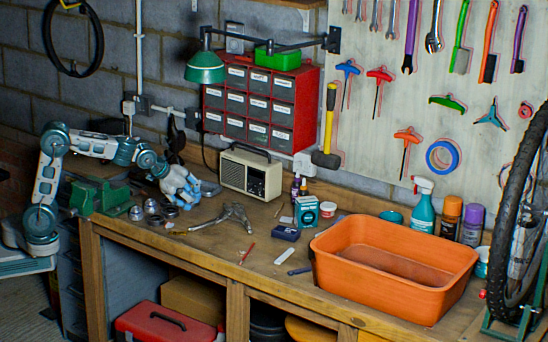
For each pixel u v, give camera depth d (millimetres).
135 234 2881
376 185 2975
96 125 3764
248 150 3183
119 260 3417
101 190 2909
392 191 2943
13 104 4101
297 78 2836
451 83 2632
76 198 2865
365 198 2993
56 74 3823
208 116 3116
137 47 3419
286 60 2859
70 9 3628
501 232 1939
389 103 2791
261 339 3154
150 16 3356
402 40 2686
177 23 3283
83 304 3533
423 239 2587
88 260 3137
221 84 3037
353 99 2870
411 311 2352
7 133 4210
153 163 2519
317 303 2488
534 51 2432
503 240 1942
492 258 1974
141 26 3403
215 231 2872
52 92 3882
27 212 2464
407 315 2368
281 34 3008
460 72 2541
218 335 3044
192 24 3239
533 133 1972
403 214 2919
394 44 2708
